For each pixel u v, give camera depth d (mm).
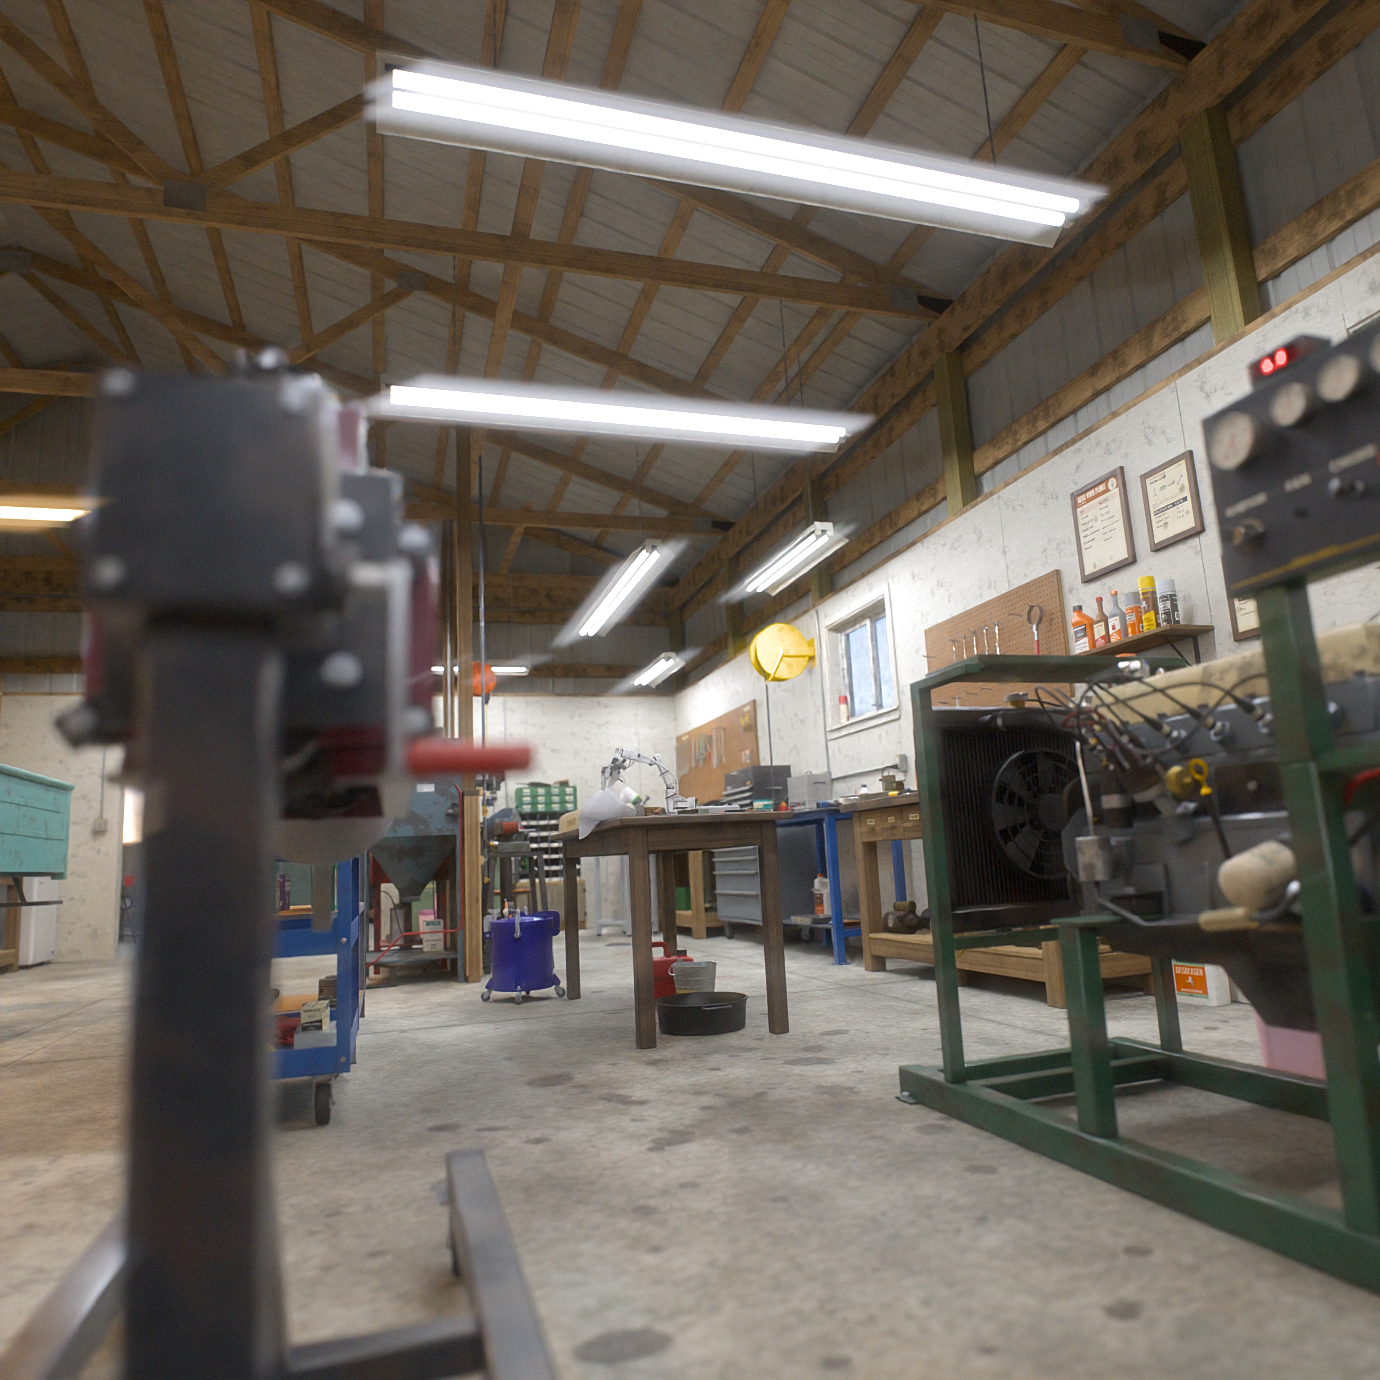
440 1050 3475
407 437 9422
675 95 4843
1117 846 2045
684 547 10246
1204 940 1872
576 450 8694
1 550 9091
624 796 8716
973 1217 1647
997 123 4532
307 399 668
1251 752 1792
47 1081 3204
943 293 5703
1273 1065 2401
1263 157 3605
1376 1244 1274
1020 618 4771
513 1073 3023
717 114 3005
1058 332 4751
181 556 625
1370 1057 1319
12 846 4639
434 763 701
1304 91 3448
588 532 10527
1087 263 4491
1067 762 2566
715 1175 1945
